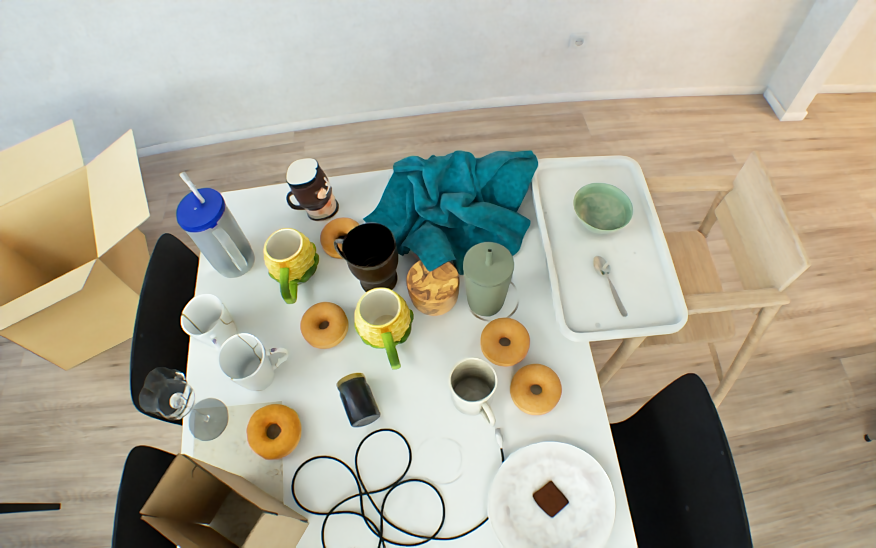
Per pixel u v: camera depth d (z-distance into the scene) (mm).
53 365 1757
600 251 1045
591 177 1139
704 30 2078
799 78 2163
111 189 1542
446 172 1085
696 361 1752
